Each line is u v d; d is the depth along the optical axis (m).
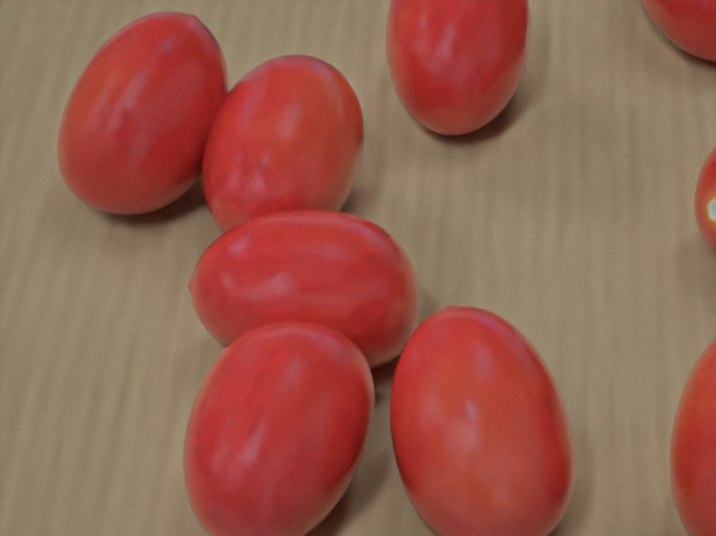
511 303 0.675
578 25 0.781
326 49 0.773
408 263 0.639
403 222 0.704
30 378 0.656
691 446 0.573
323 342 0.594
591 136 0.734
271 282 0.619
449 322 0.589
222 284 0.625
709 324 0.666
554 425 0.582
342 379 0.590
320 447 0.581
